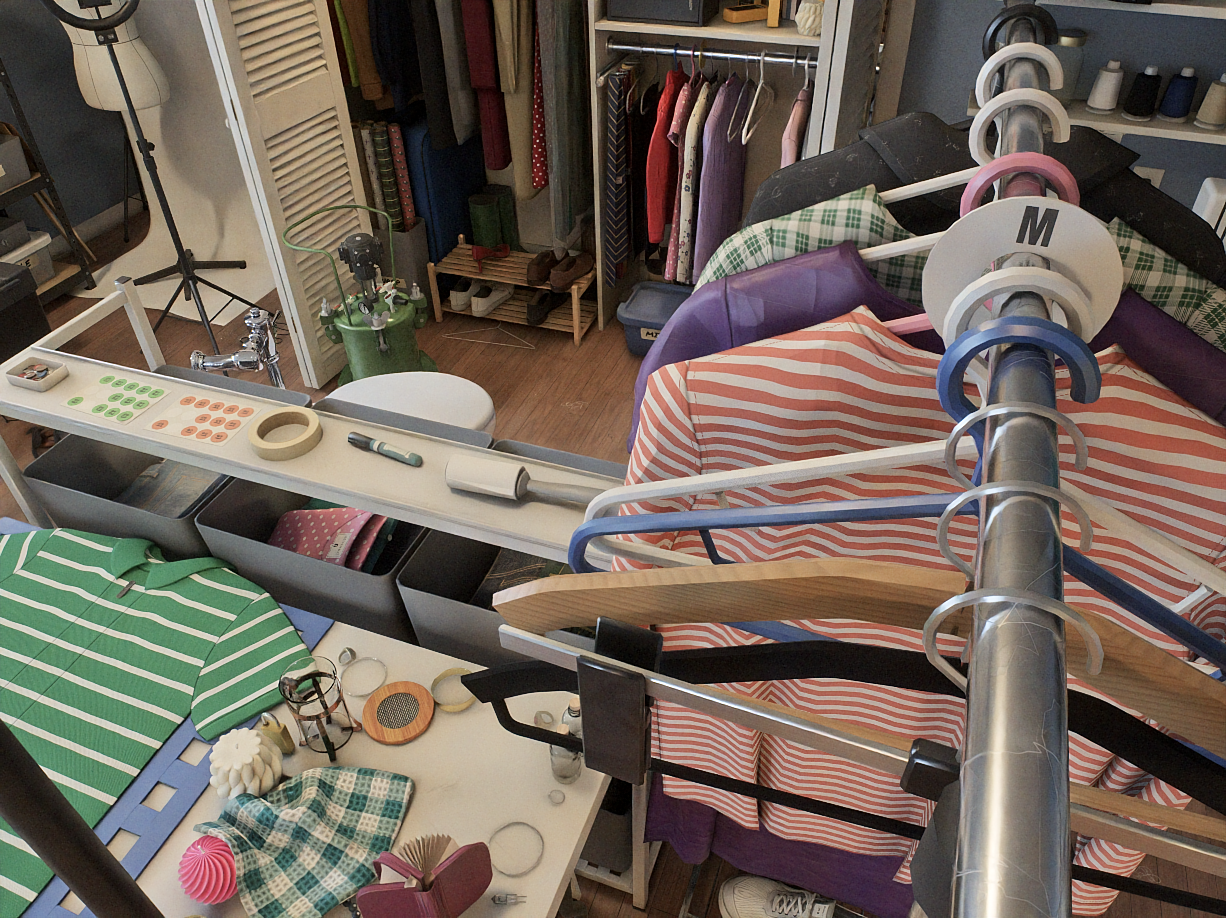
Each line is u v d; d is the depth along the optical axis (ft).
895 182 2.811
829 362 1.903
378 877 3.222
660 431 2.170
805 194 2.969
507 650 4.353
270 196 8.743
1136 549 1.941
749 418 2.059
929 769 0.967
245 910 3.324
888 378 1.878
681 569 1.388
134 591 4.561
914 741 0.985
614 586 1.435
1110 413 1.745
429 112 9.551
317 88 8.946
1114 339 2.050
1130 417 1.738
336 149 9.500
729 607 1.371
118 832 3.572
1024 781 0.656
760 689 2.720
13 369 4.713
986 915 0.589
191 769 3.776
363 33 9.349
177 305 11.857
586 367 10.568
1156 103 6.625
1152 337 2.021
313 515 5.142
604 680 1.099
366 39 9.390
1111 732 1.085
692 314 2.484
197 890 3.236
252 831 3.470
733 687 2.729
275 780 3.638
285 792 3.618
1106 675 1.200
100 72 10.346
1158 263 2.309
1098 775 2.480
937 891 0.711
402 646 4.308
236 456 4.185
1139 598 1.291
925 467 2.002
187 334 11.353
